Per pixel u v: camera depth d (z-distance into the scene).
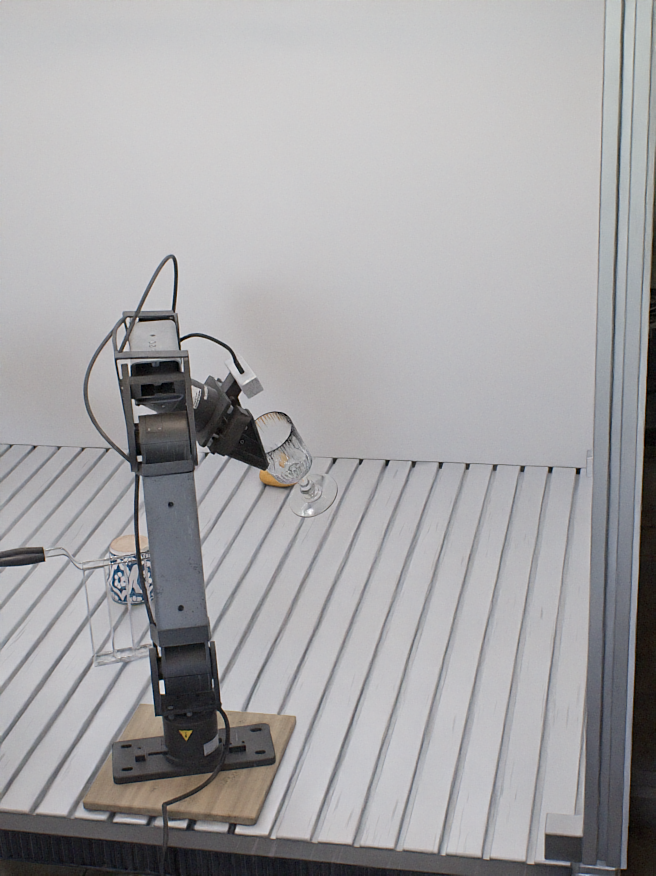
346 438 2.538
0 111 2.437
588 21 2.187
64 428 2.648
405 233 2.373
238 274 2.461
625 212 1.260
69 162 2.447
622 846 1.503
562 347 2.392
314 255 2.420
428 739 1.768
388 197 2.356
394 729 1.770
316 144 2.347
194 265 2.472
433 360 2.448
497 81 2.249
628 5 1.194
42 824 1.634
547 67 2.225
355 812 1.623
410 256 2.386
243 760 1.687
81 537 2.306
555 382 2.418
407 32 2.249
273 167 2.376
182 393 1.662
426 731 1.784
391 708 1.814
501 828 1.585
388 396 2.490
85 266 2.515
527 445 2.472
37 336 2.587
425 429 2.500
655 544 2.627
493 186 2.313
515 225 2.330
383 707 1.816
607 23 1.195
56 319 2.566
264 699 1.845
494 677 1.869
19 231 2.515
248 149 2.374
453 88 2.267
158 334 1.796
